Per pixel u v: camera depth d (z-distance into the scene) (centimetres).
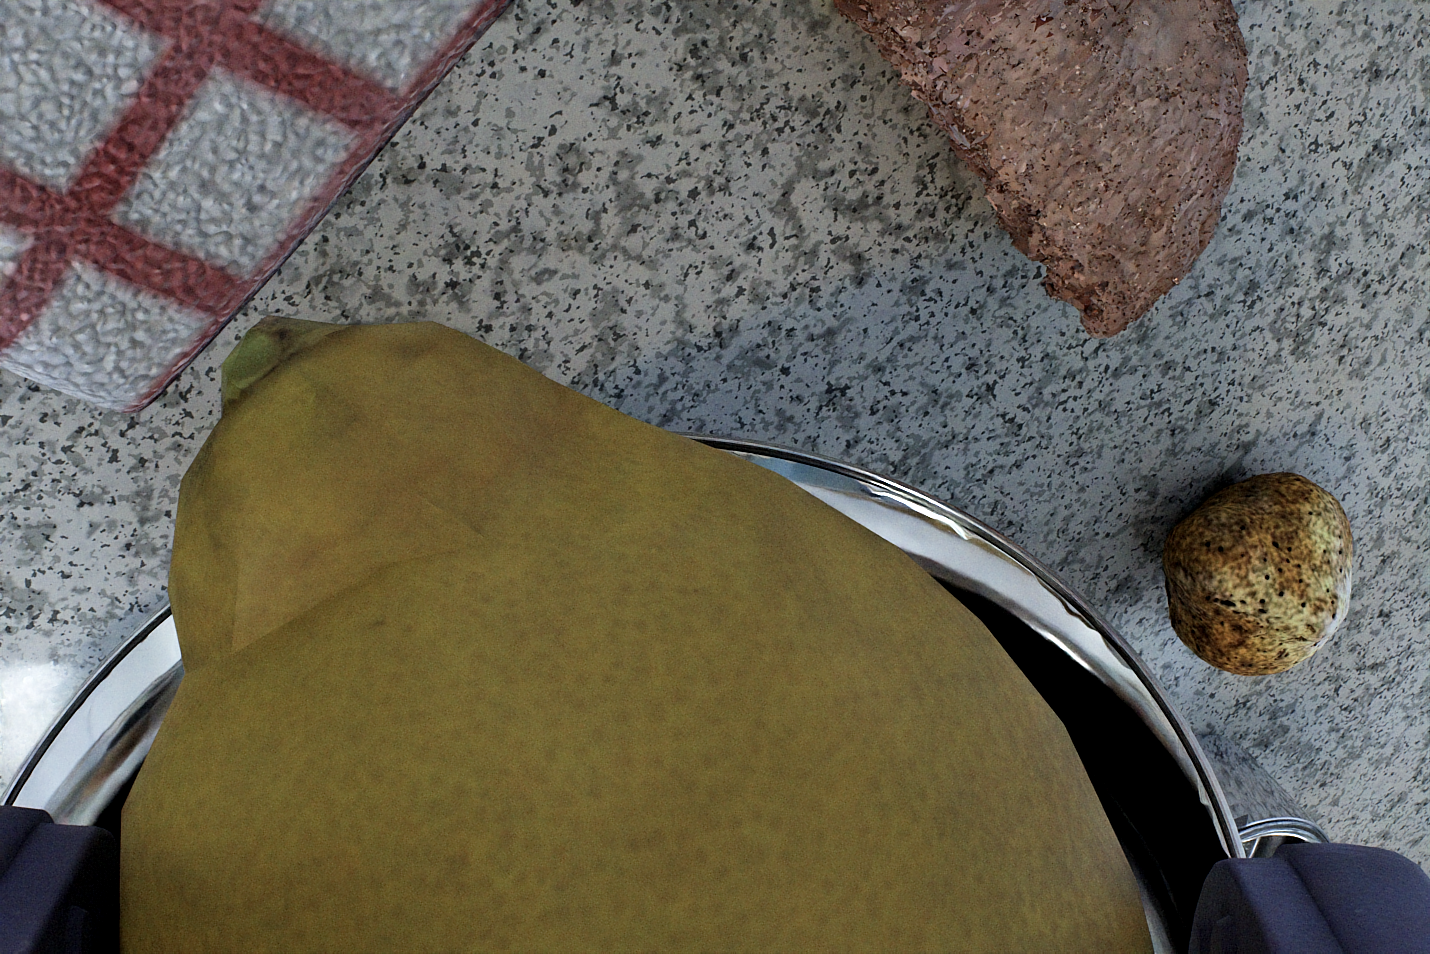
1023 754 10.9
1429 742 66.3
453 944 9.6
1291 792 64.1
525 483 10.7
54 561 37.7
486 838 9.6
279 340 11.0
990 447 47.1
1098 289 39.1
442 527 10.5
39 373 29.5
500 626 10.0
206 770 10.3
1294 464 52.8
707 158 38.4
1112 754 36.5
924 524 38.2
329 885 9.8
